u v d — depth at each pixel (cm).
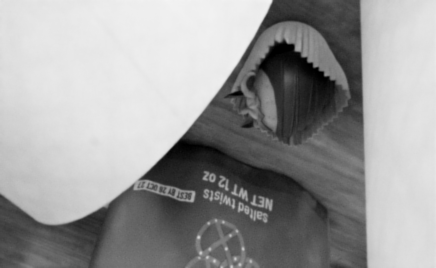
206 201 25.4
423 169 6.9
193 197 25.5
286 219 26.3
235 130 26.5
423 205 6.7
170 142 9.2
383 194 8.3
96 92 8.2
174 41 8.4
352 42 20.5
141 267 23.0
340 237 32.6
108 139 8.7
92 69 7.9
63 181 9.3
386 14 10.2
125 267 23.1
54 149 8.7
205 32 8.6
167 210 24.9
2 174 9.6
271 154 27.4
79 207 10.0
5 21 7.1
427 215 6.5
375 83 10.1
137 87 8.4
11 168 9.3
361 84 22.1
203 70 8.9
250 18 9.3
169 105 8.8
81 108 8.3
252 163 28.5
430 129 7.0
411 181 7.2
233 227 24.7
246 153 27.9
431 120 7.1
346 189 28.4
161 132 9.0
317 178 28.2
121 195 26.1
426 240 6.4
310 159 27.0
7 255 46.7
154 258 23.4
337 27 20.1
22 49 7.4
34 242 48.3
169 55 8.4
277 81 19.1
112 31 7.8
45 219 11.0
